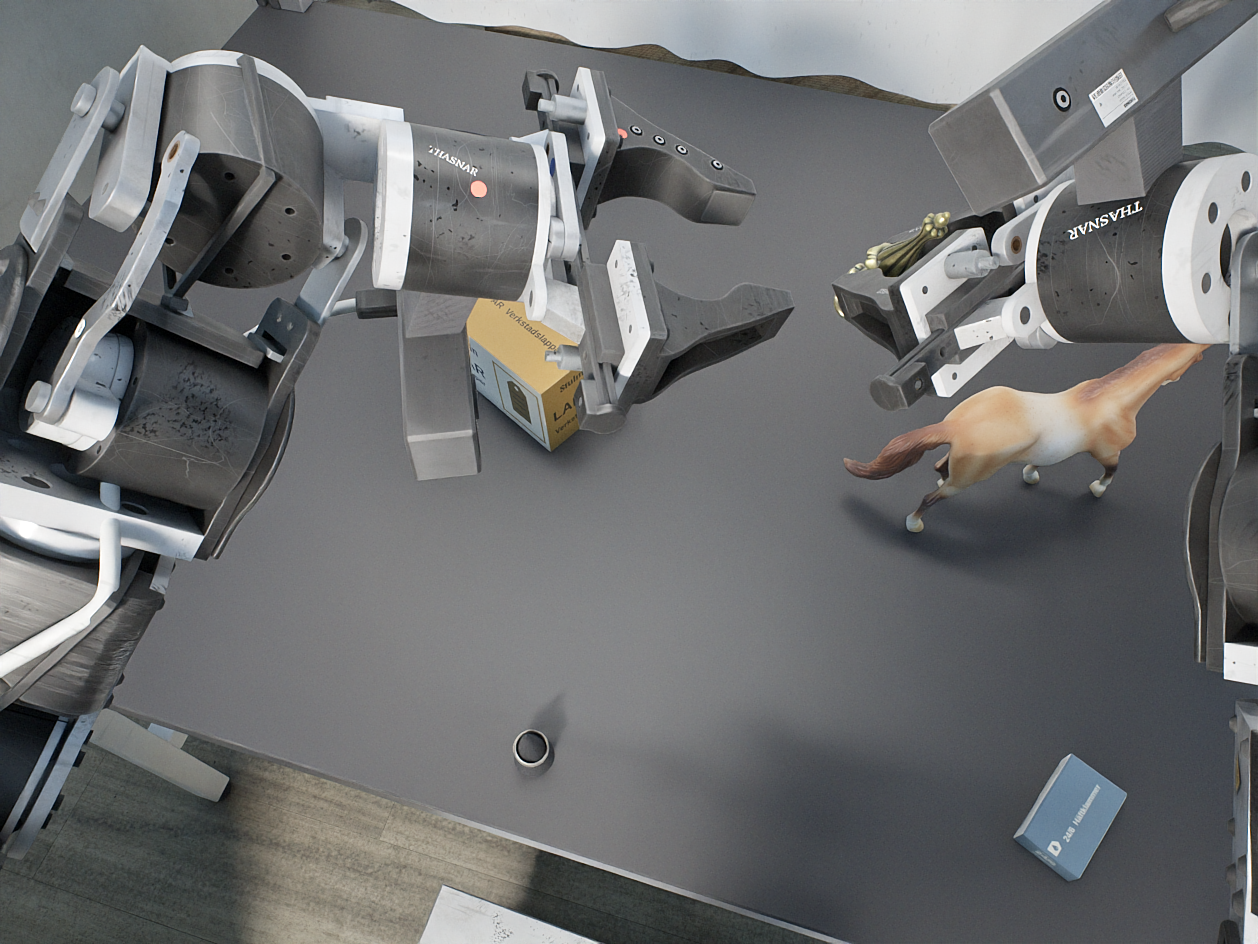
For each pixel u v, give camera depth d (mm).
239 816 1312
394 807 1317
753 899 551
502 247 302
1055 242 292
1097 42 248
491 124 932
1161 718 607
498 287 315
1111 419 592
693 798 583
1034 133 236
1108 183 276
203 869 1275
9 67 1566
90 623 275
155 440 283
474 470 350
